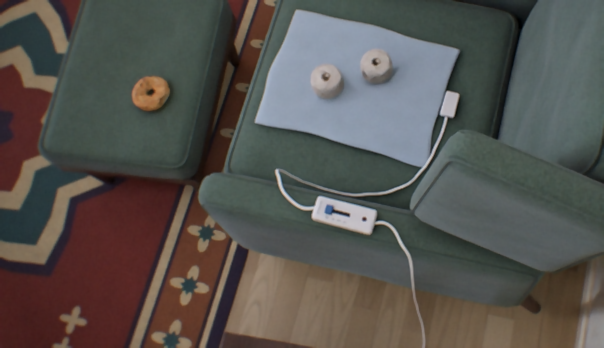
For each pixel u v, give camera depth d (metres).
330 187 1.780
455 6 1.943
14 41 2.426
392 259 1.619
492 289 1.671
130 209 2.222
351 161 1.795
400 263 1.633
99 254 2.178
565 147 1.255
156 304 2.124
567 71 1.371
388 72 1.827
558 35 1.468
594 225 1.134
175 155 1.902
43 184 2.256
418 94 1.838
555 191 1.121
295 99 1.843
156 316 2.113
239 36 2.412
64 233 2.202
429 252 1.551
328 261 1.812
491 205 1.235
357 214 1.545
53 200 2.238
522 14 1.986
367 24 1.908
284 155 1.806
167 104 1.939
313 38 1.899
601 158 1.151
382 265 1.703
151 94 1.947
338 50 1.886
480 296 1.764
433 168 1.246
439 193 1.281
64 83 1.973
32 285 2.152
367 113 1.824
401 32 1.910
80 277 2.156
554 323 2.085
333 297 2.125
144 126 1.919
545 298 2.109
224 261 2.162
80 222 2.213
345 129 1.811
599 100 1.187
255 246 1.838
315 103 1.838
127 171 1.941
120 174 2.016
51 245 2.191
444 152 1.160
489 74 1.870
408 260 1.588
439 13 1.928
